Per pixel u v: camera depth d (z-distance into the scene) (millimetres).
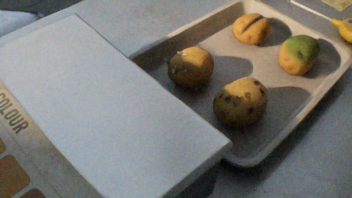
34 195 201
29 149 229
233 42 490
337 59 453
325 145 353
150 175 222
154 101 276
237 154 342
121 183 216
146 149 239
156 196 210
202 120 262
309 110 356
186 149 240
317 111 393
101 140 243
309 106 360
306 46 416
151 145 242
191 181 224
